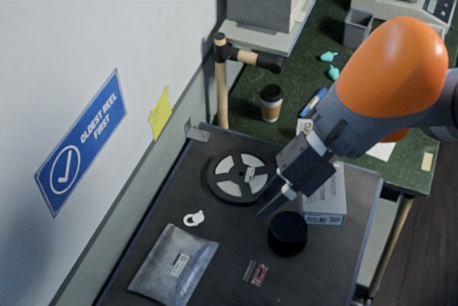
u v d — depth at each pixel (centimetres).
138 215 130.3
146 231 128.2
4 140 76.5
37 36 77.1
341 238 126.3
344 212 124.8
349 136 77.5
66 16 82.2
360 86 75.7
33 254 91.5
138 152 120.5
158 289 117.3
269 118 159.9
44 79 81.3
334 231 127.5
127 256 124.5
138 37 105.8
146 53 111.0
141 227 129.2
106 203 112.3
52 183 90.6
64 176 93.6
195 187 136.0
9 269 86.1
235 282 119.8
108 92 100.0
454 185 252.6
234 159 139.4
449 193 249.8
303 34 187.3
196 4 128.8
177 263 120.7
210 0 136.7
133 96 110.7
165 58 120.5
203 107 154.0
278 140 157.5
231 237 126.9
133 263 123.0
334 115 77.8
